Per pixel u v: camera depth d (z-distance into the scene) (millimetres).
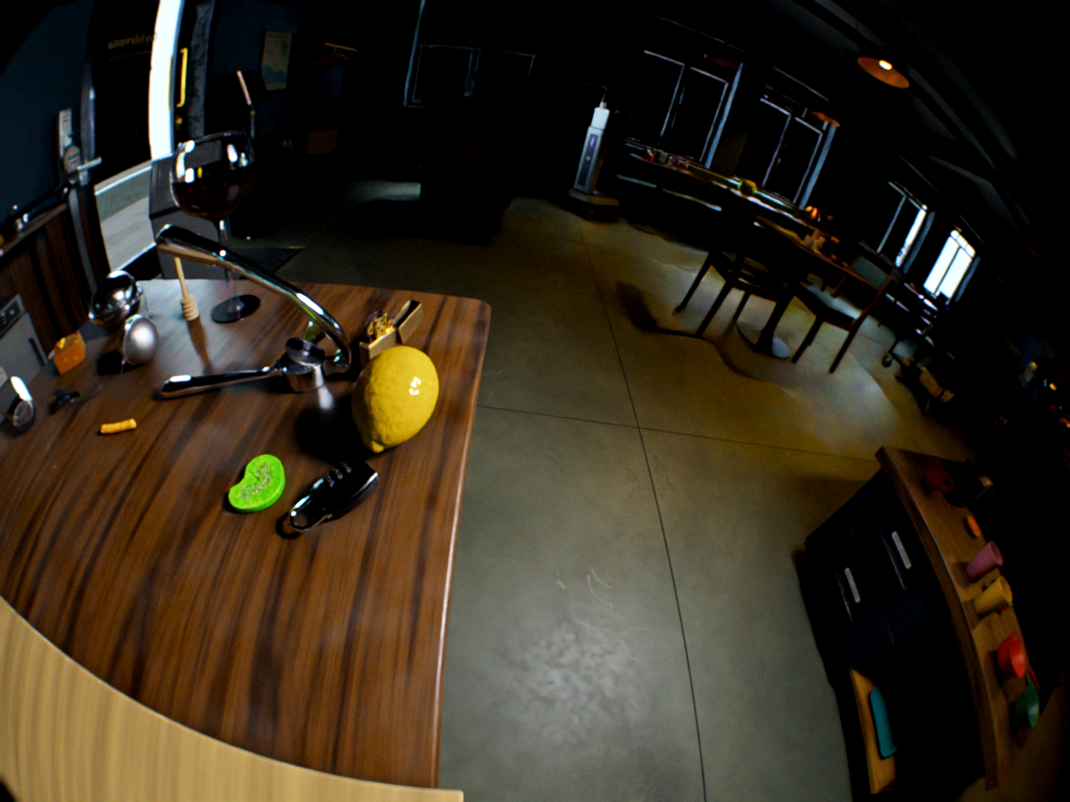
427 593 208
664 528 1193
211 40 961
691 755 697
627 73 3140
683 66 3118
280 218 2489
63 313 831
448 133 1952
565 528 1126
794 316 3105
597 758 680
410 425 255
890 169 3422
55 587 106
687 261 3353
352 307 395
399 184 3574
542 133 3673
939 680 718
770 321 2133
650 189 3751
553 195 4206
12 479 122
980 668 365
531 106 3449
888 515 798
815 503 1414
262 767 105
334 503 219
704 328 2202
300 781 108
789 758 679
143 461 203
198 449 228
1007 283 4148
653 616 972
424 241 2436
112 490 176
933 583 600
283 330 345
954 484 812
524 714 736
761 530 1259
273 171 2388
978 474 878
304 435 264
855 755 641
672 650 906
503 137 1995
